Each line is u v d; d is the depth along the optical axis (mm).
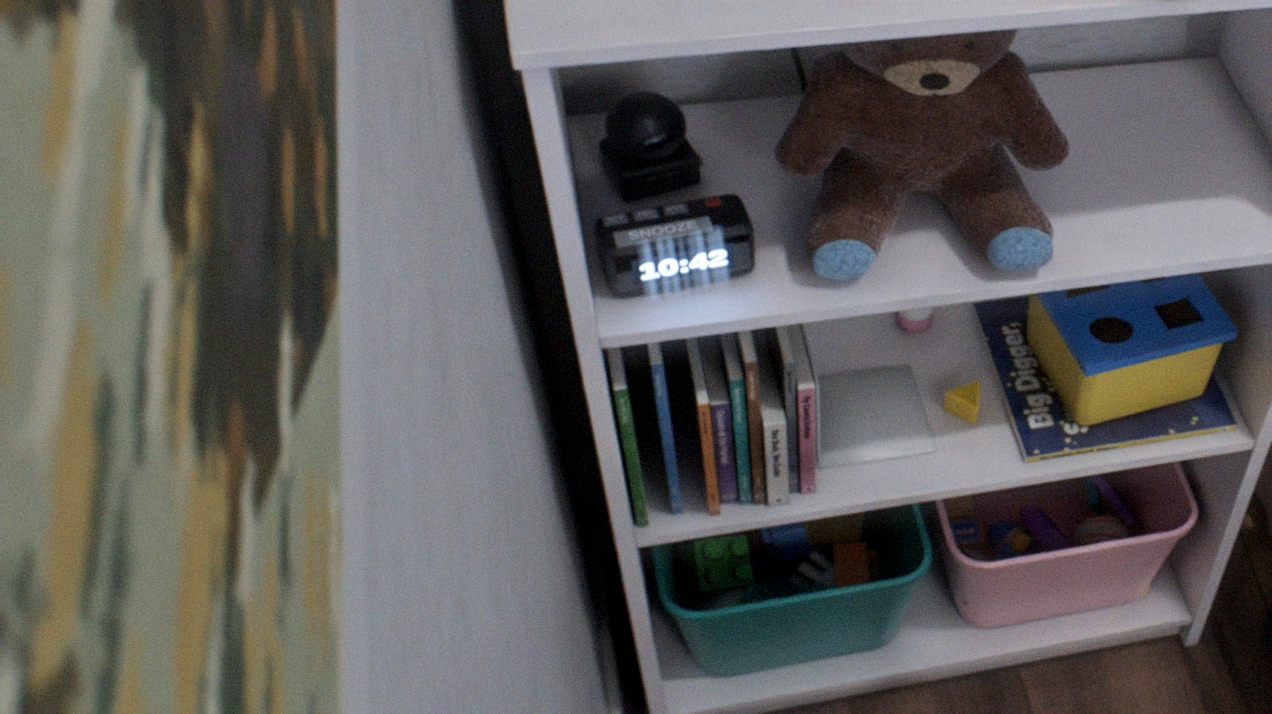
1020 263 1387
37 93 247
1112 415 1700
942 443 1680
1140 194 1505
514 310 1333
